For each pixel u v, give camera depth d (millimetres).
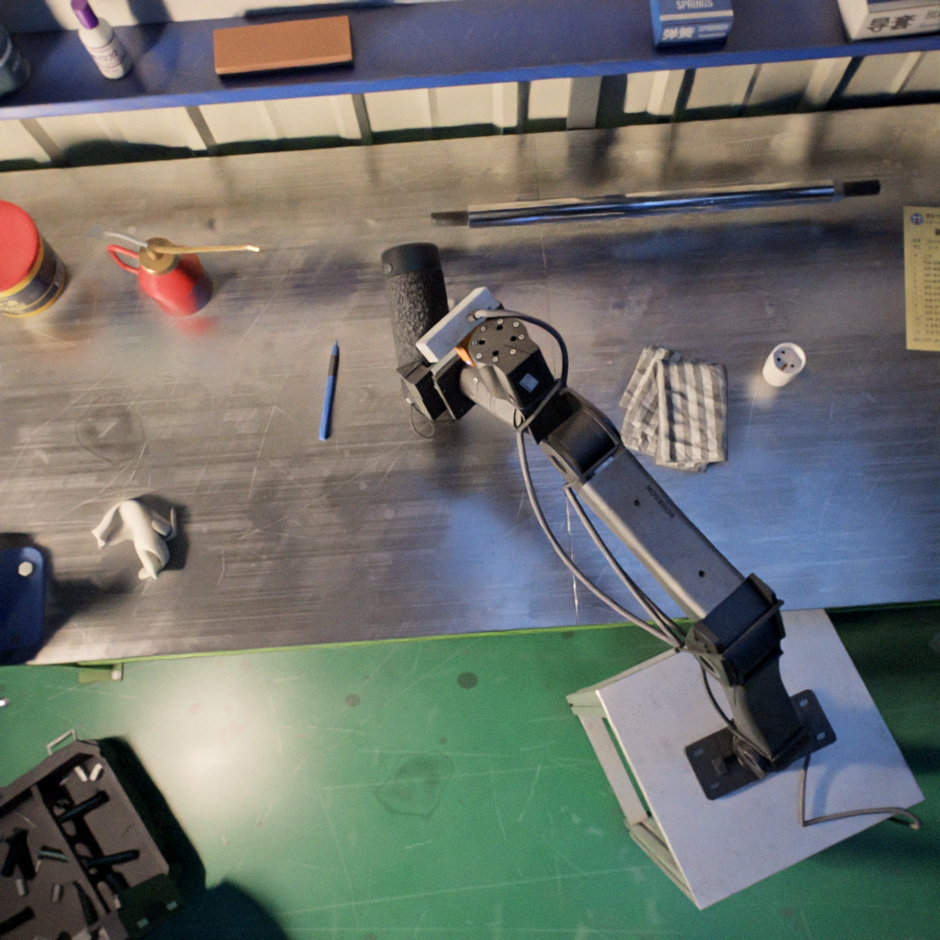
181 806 2016
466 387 1063
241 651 1900
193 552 1299
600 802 1999
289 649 1899
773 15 1117
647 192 1334
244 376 1352
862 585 1270
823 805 1297
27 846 1982
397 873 1978
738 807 1299
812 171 1402
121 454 1332
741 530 1289
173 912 1766
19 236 1289
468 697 2052
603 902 1957
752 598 952
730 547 1285
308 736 2041
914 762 2003
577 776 2012
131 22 1132
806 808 1297
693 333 1352
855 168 1401
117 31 1132
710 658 974
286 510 1309
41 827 1990
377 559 1292
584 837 1985
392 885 1973
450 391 1072
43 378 1358
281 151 1493
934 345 1339
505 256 1383
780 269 1370
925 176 1396
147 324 1373
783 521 1291
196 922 1966
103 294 1384
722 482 1304
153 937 1961
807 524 1289
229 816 2010
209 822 2008
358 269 1384
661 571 949
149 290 1312
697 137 1418
